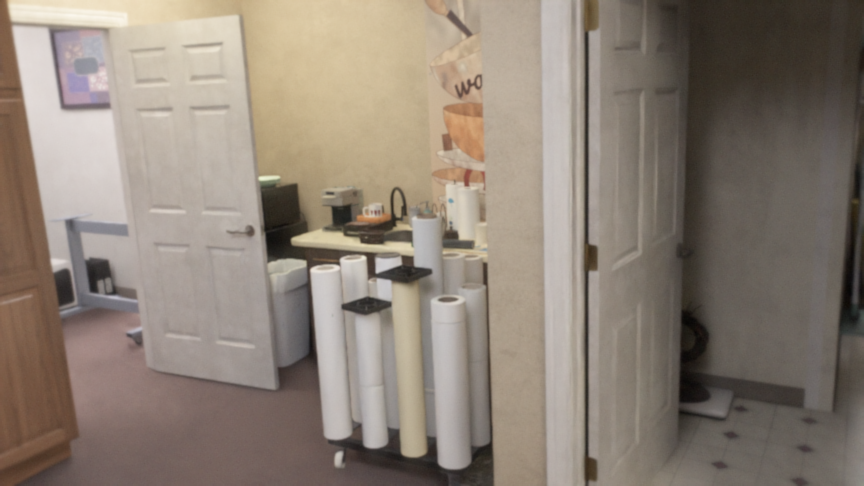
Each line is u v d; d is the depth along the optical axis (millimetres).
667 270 2944
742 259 3632
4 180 3024
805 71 3327
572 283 2272
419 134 4430
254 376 4155
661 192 2799
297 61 4779
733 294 3689
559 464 2408
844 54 3238
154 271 4315
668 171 2846
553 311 2304
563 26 2103
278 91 4912
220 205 3993
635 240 2607
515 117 2248
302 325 4580
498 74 2246
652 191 2708
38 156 6420
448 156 4359
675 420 3228
